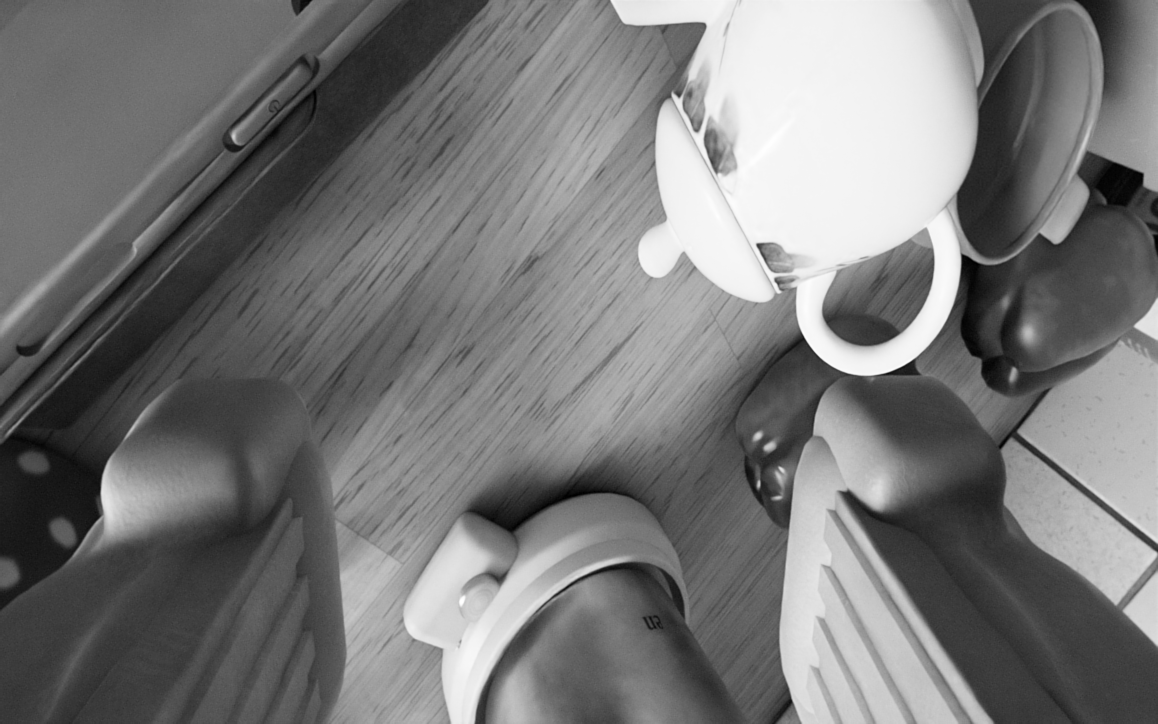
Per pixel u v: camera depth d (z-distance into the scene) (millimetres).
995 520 62
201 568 54
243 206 165
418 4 161
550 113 222
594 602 265
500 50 206
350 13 113
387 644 283
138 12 135
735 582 392
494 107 212
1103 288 318
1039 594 55
